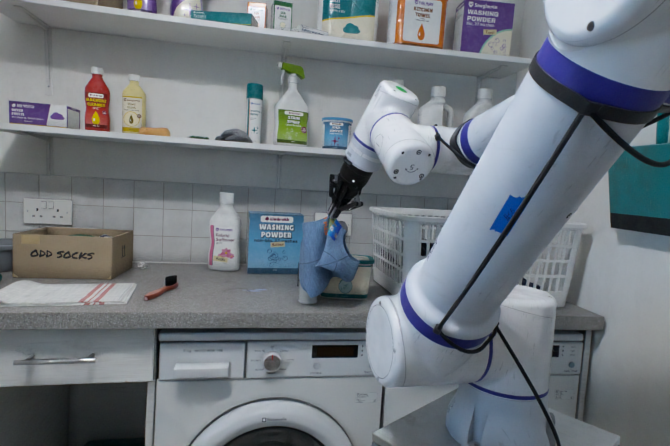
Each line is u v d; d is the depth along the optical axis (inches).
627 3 14.42
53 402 60.67
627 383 49.72
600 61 16.57
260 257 62.88
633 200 46.64
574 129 17.68
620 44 15.89
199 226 66.82
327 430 47.64
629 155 46.39
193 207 66.40
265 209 68.22
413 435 34.26
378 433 34.20
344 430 49.96
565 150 18.71
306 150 59.33
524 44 71.71
